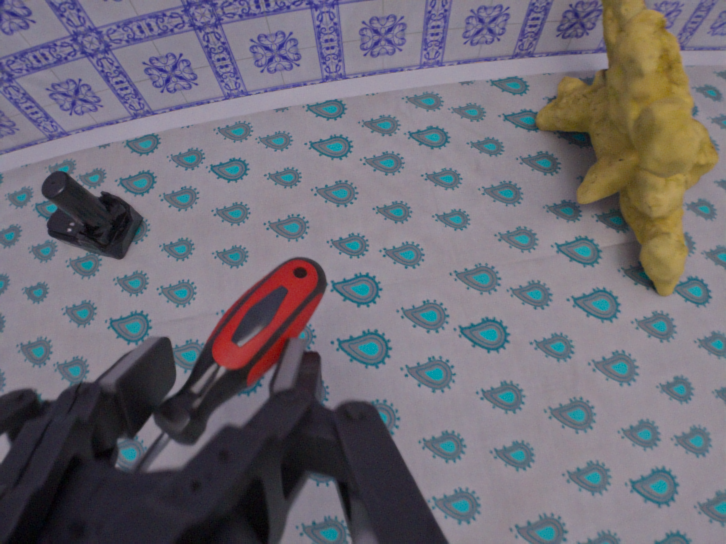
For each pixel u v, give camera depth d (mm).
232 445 81
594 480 289
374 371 327
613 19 322
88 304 356
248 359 139
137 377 123
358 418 99
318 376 129
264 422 96
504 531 279
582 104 349
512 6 382
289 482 101
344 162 402
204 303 353
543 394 315
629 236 362
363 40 400
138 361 125
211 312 350
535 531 278
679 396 308
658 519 274
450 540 279
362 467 82
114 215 346
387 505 72
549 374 320
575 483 289
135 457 306
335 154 406
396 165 398
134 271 367
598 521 278
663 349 323
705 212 369
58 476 72
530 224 370
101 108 412
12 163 426
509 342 331
